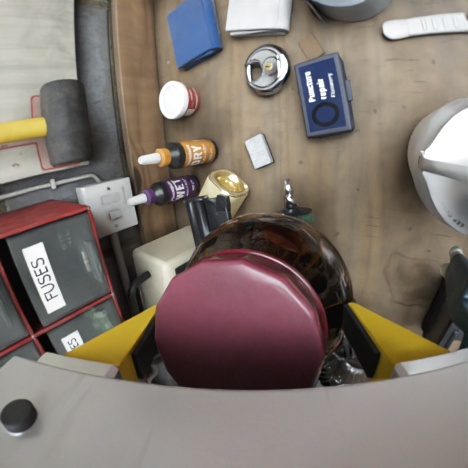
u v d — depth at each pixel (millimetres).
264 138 336
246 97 334
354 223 303
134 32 354
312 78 250
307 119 272
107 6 318
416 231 257
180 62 354
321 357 60
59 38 251
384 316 313
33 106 252
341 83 234
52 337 331
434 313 244
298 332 62
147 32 374
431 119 131
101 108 366
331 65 232
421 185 148
